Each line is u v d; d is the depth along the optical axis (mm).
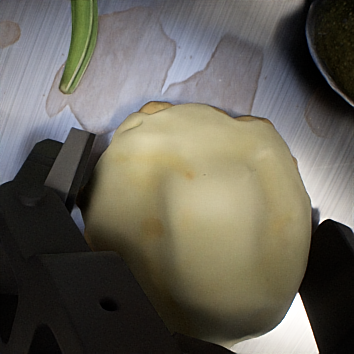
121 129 113
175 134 102
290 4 108
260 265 98
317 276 109
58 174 87
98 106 130
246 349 141
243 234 93
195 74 120
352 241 102
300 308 133
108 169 112
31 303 60
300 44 111
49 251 65
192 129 101
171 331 114
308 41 98
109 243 117
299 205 101
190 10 115
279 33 111
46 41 127
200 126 101
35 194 74
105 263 58
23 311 63
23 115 136
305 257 103
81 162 93
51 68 129
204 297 100
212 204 92
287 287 104
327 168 119
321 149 118
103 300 53
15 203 73
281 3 109
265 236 98
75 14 119
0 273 79
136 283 56
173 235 99
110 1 120
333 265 103
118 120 130
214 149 97
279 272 101
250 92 118
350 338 90
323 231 112
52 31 126
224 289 98
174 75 122
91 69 127
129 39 122
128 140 108
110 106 129
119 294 54
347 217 121
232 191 91
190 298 102
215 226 93
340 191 120
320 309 103
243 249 94
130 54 123
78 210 141
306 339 135
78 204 126
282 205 100
